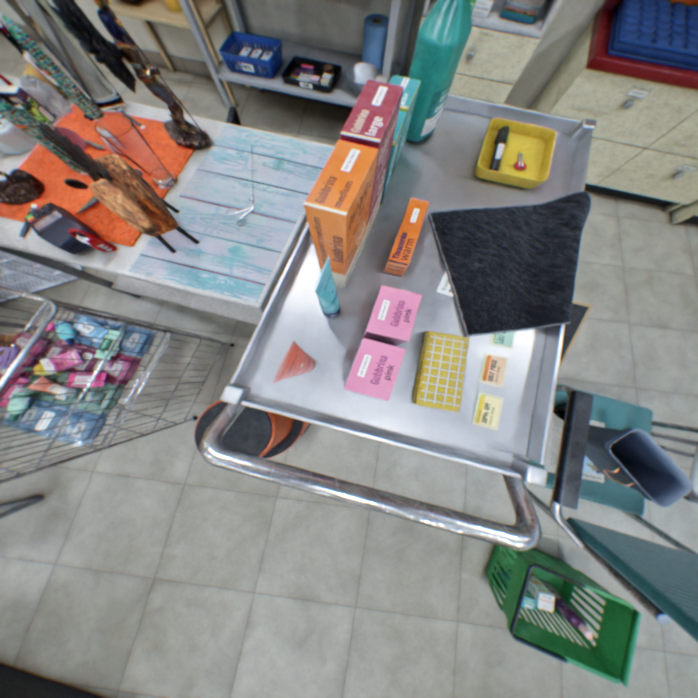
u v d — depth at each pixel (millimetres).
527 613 997
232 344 1233
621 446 690
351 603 992
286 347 353
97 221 552
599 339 1299
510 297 375
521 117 462
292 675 933
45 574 994
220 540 1036
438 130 465
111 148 571
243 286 524
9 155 597
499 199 428
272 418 780
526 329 360
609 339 1301
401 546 1045
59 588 984
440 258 395
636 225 1488
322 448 1136
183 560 1016
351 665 944
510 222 410
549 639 836
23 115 457
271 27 1379
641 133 1150
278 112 1656
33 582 987
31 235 544
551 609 915
